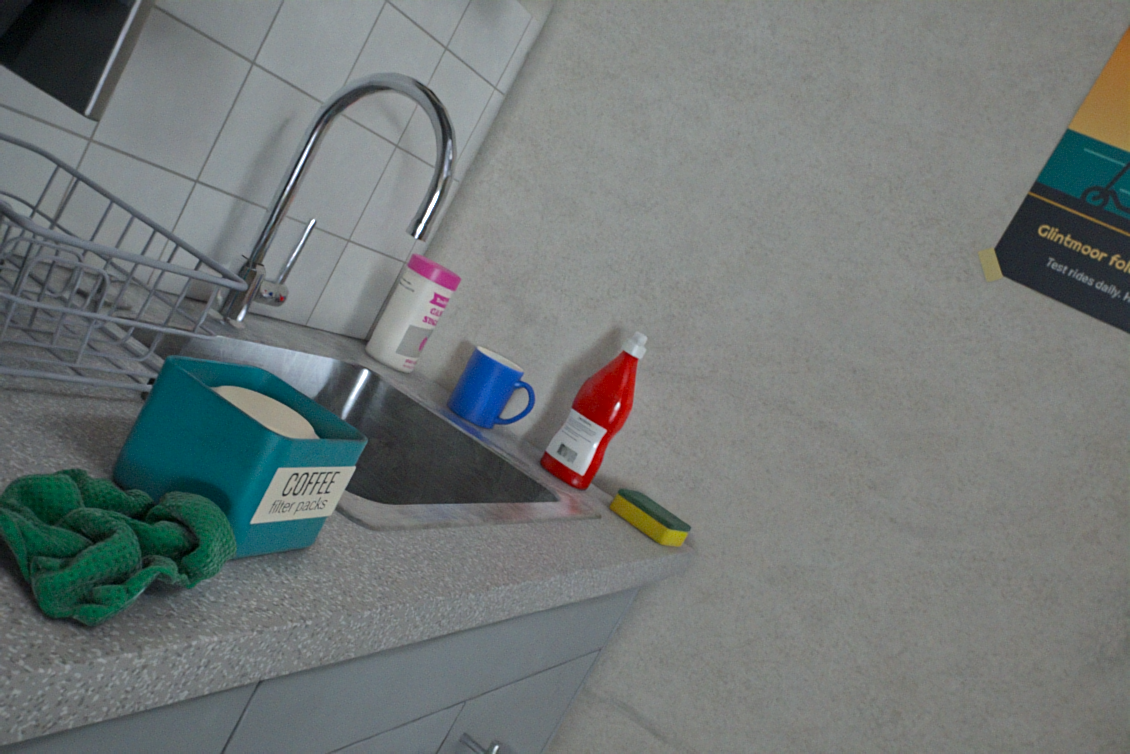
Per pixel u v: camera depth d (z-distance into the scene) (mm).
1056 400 1242
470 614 823
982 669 1252
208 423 628
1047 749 1216
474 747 1095
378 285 1556
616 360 1357
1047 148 1268
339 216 1403
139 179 1108
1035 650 1230
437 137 1113
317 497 681
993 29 1305
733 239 1422
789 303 1384
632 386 1354
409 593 734
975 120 1305
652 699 1418
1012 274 1272
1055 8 1277
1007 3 1300
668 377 1445
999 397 1268
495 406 1421
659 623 1422
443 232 1616
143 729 602
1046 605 1229
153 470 641
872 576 1312
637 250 1480
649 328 1463
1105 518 1211
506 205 1573
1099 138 1244
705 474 1412
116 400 798
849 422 1339
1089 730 1200
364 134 1359
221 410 625
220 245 1253
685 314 1442
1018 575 1244
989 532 1261
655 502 1386
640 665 1429
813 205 1381
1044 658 1225
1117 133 1237
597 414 1350
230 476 621
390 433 1386
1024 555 1243
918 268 1319
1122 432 1210
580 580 1022
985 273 1284
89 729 559
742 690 1368
